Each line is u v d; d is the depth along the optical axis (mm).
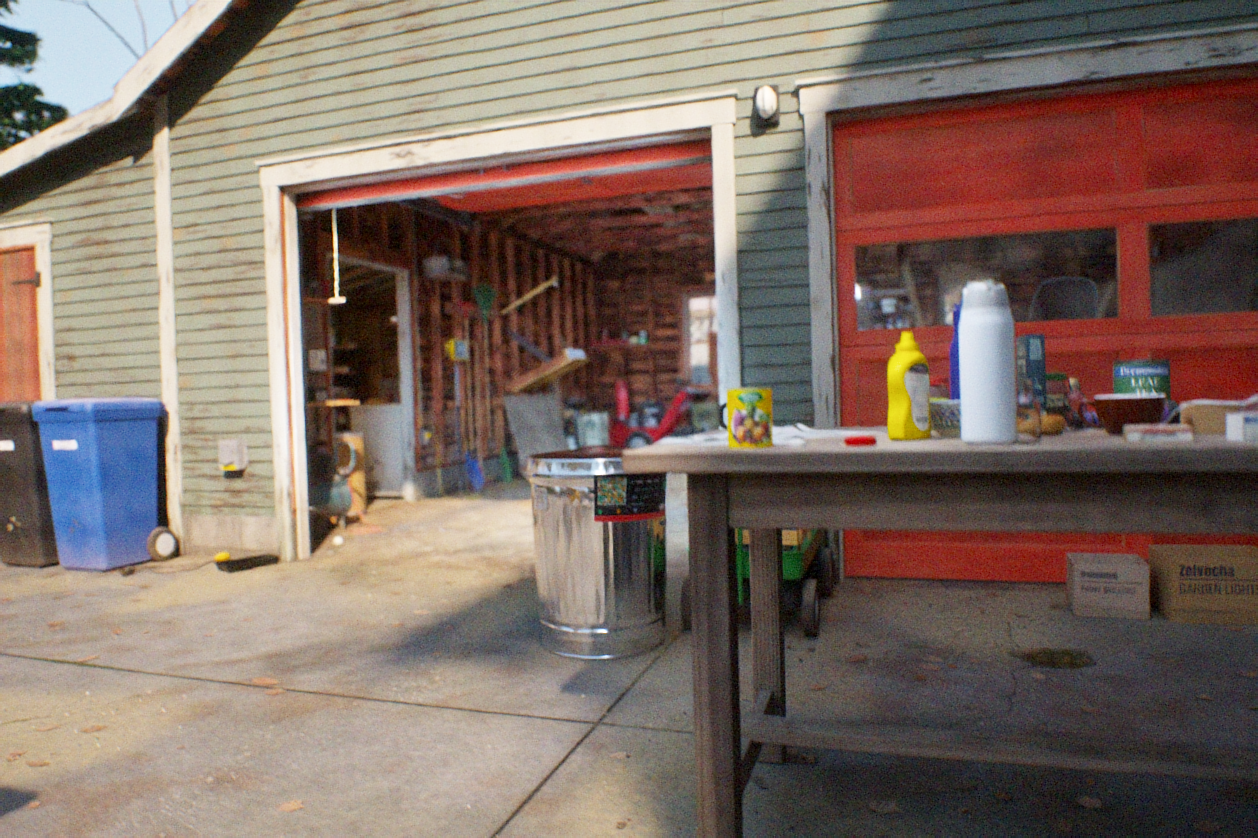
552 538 2842
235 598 3848
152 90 4877
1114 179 3477
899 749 1616
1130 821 1641
